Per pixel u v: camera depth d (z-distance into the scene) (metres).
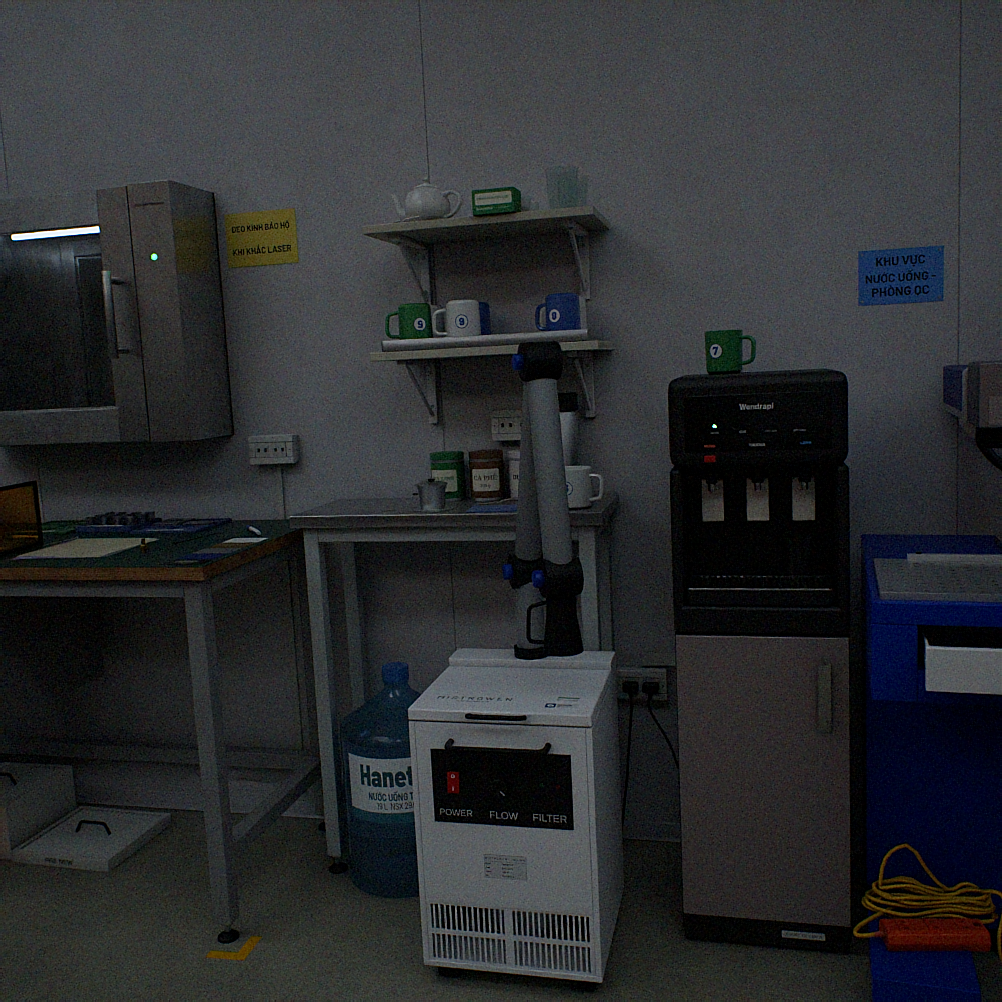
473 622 2.470
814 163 2.144
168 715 2.717
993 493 2.146
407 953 2.008
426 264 2.364
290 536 2.326
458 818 1.838
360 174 2.387
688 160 2.205
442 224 2.102
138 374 2.377
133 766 2.766
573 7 2.220
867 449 2.195
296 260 2.453
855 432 2.197
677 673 1.920
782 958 1.929
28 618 2.389
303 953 2.027
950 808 1.888
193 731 2.705
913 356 2.148
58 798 2.671
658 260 2.248
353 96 2.366
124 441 2.437
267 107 2.421
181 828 2.624
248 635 2.625
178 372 2.351
